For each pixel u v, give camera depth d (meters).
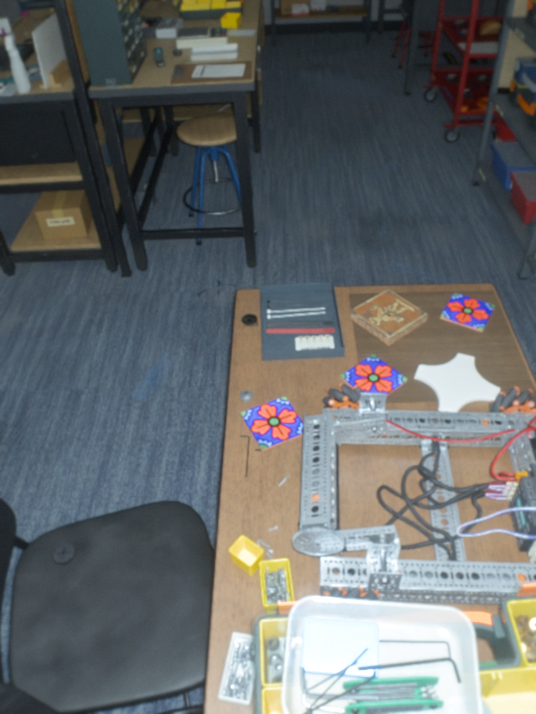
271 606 0.910
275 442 1.178
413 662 0.633
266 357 1.351
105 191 2.545
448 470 1.092
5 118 2.405
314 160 3.679
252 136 3.973
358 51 5.204
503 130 3.344
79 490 1.997
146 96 2.304
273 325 1.439
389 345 1.377
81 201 2.829
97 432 2.177
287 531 1.046
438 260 2.864
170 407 2.252
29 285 2.856
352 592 0.865
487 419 1.117
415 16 4.023
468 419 1.119
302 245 3.002
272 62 5.068
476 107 3.708
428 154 3.684
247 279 2.814
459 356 1.327
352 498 1.089
